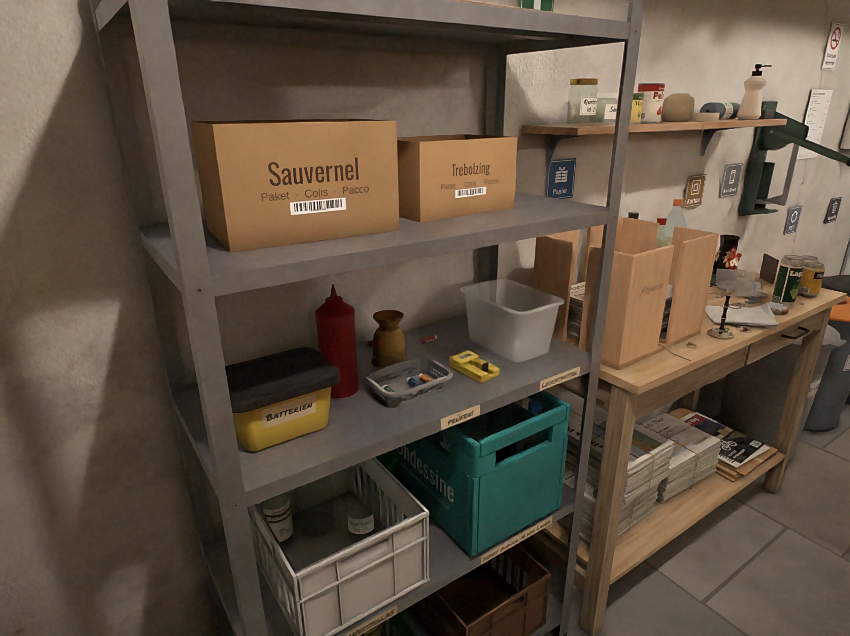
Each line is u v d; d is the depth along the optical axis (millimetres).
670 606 1754
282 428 974
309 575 1009
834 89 2504
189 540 1311
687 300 1497
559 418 1295
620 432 1389
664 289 1405
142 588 1279
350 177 913
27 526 1094
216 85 1056
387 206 965
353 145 898
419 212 1055
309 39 1112
